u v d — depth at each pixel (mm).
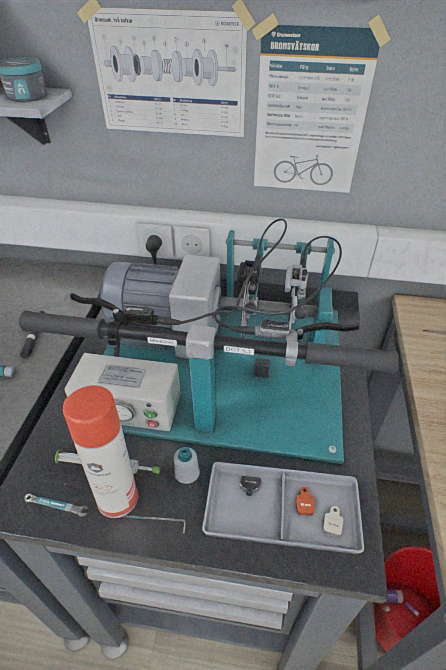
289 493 713
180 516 688
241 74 827
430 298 1088
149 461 758
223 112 878
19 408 837
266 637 1194
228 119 886
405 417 1446
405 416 1443
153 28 797
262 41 785
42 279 1136
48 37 834
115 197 1048
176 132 920
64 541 660
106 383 754
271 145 908
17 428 805
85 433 540
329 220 1005
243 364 907
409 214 966
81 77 874
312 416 814
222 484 723
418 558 1318
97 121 930
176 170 978
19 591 959
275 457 765
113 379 760
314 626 798
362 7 732
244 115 877
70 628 1177
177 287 818
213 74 834
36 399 854
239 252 1037
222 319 1009
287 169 938
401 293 1112
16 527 674
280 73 815
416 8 722
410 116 833
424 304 1071
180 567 650
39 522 680
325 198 970
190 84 852
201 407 737
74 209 1037
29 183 1058
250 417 811
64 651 1300
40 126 949
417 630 749
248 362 911
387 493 1664
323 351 621
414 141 862
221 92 853
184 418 809
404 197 942
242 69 821
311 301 1077
